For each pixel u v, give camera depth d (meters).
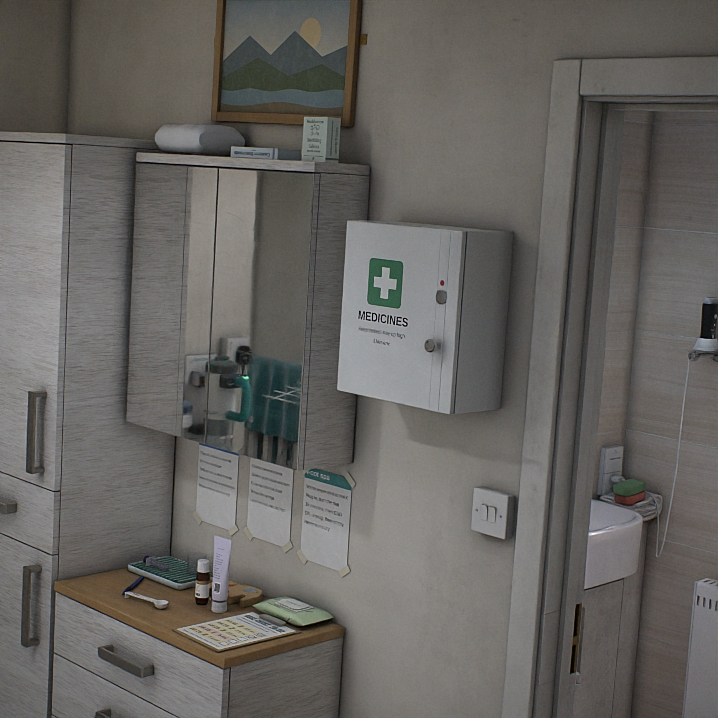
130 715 2.946
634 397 4.185
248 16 3.059
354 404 2.879
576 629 2.649
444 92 2.671
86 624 3.049
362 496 2.890
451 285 2.486
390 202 2.789
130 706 2.944
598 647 4.064
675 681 4.133
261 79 3.039
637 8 2.352
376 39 2.793
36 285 3.113
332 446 2.850
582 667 4.017
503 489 2.617
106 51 3.461
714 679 3.905
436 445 2.734
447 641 2.740
